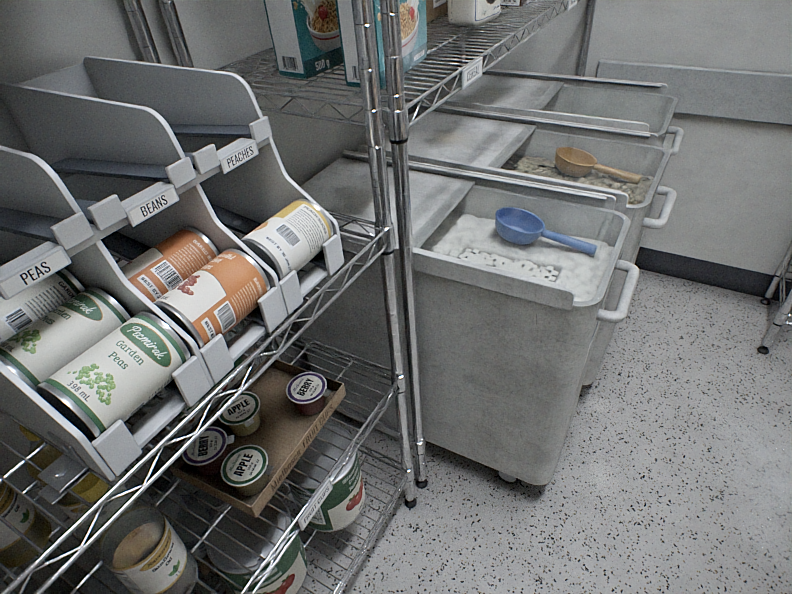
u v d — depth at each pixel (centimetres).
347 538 126.6
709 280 191.0
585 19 158.3
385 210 76.8
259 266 58.6
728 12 143.8
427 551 123.0
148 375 48.3
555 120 138.9
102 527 47.0
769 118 151.5
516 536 124.4
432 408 124.5
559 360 94.5
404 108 73.1
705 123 162.4
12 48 69.5
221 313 54.5
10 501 71.7
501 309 93.7
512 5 122.2
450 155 130.3
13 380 42.9
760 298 184.7
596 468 137.0
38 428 50.2
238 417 88.5
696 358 164.6
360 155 129.7
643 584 114.4
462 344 104.8
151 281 55.6
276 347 133.0
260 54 103.3
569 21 164.7
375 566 121.0
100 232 48.5
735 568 115.7
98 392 45.0
